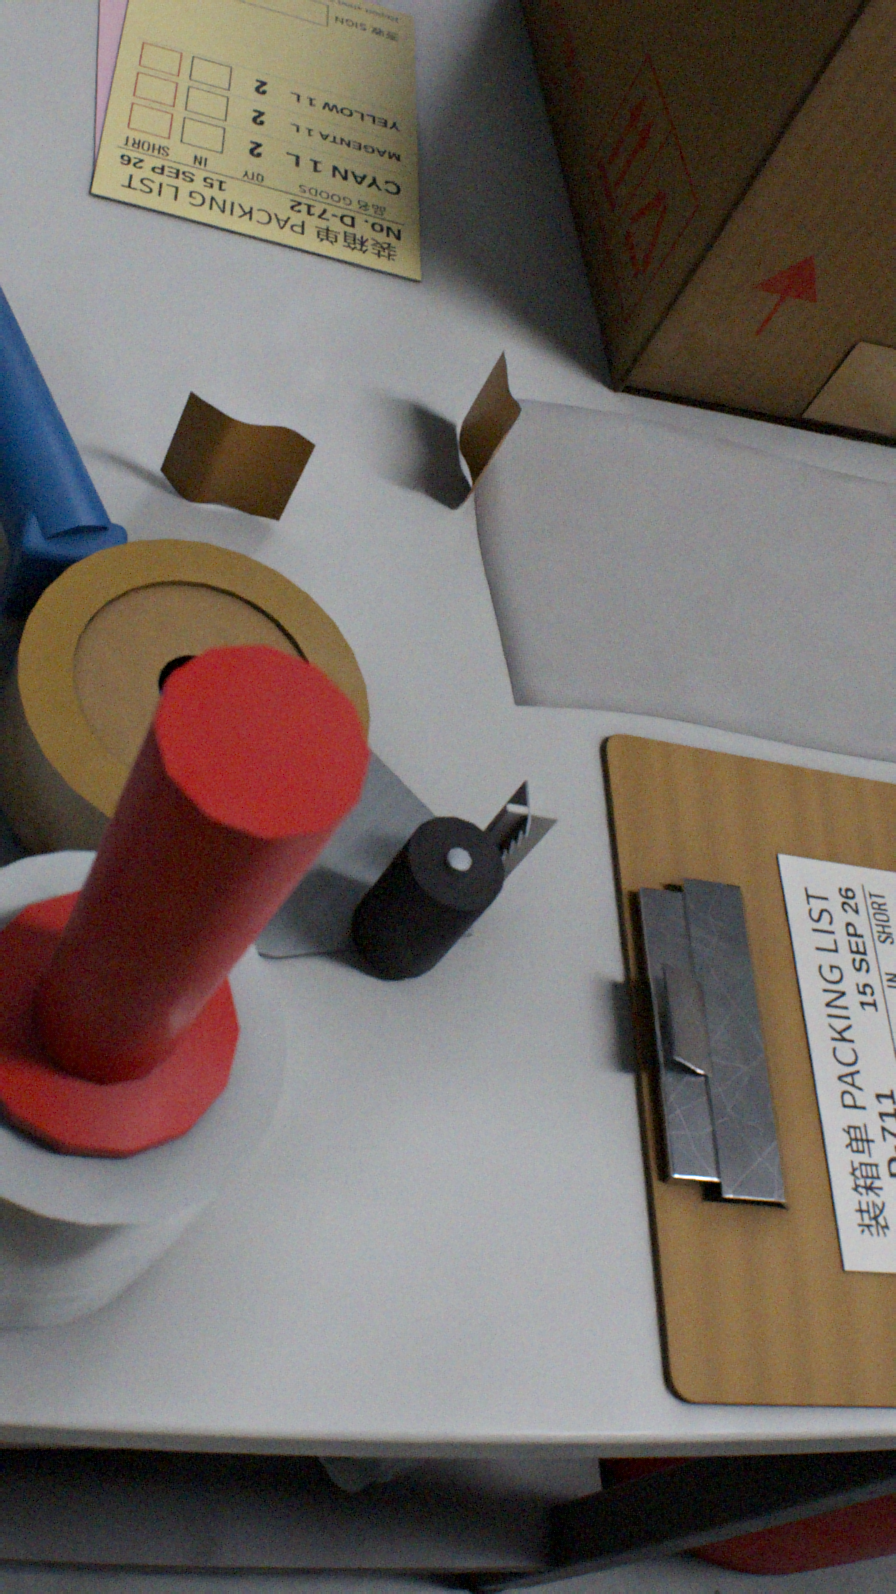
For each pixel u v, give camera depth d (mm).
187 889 267
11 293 639
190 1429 403
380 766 552
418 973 500
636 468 691
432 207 761
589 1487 986
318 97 784
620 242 733
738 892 556
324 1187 456
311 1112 469
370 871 525
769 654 647
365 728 496
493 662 600
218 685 265
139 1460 918
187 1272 428
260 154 742
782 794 600
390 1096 480
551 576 635
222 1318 423
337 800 258
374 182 756
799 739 623
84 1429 396
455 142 800
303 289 695
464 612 610
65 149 703
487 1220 464
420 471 649
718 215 648
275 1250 440
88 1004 311
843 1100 523
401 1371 429
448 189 774
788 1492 755
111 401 620
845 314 687
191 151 727
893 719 647
